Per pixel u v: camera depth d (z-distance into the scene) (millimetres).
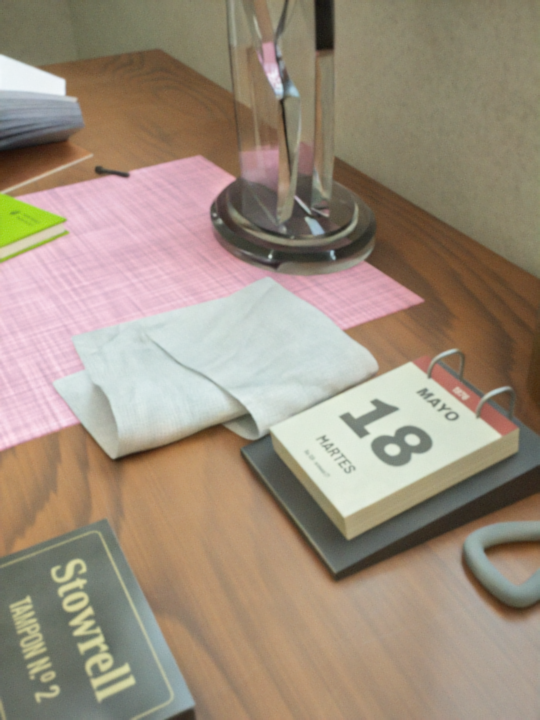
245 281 608
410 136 718
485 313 555
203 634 347
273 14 899
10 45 1802
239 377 473
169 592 367
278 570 374
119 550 374
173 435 445
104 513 411
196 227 694
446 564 372
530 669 326
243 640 344
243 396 450
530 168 589
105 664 324
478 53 607
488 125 618
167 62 1183
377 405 425
